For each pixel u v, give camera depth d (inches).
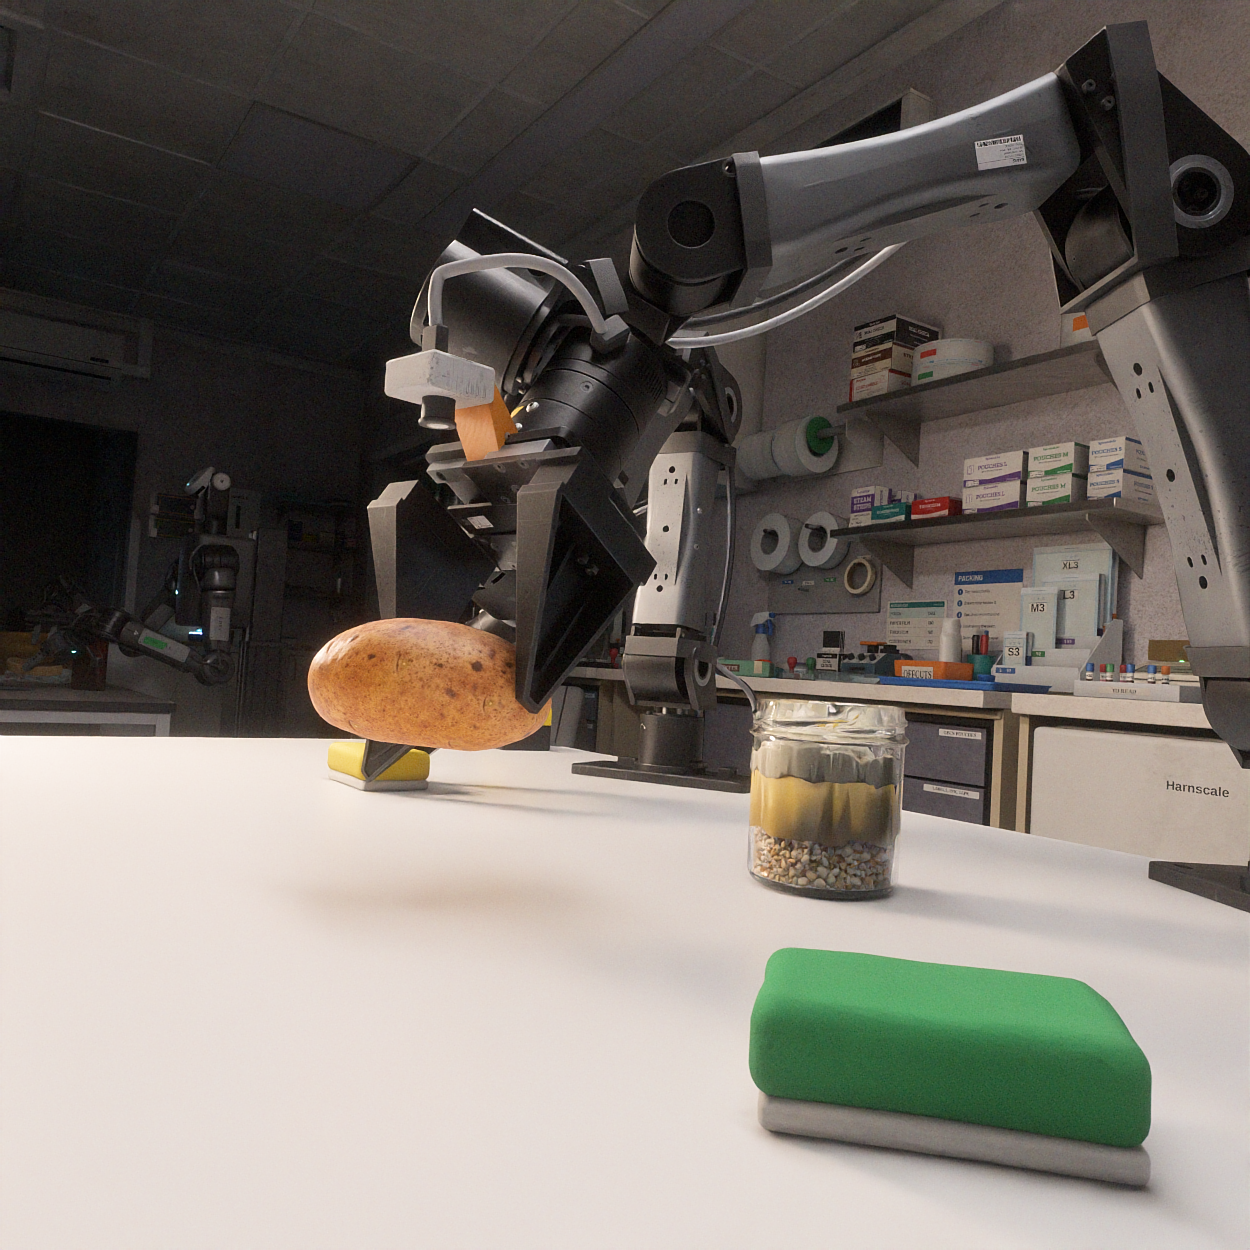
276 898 17.91
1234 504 21.08
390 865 21.24
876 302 117.22
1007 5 105.41
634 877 21.46
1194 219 20.74
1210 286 21.17
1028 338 100.18
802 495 125.08
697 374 38.40
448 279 20.40
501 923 17.05
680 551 39.93
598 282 20.64
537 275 22.45
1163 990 15.62
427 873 20.66
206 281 209.61
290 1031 11.74
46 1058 10.68
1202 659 22.66
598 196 161.55
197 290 215.25
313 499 246.28
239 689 126.51
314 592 249.15
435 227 175.63
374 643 17.74
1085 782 66.09
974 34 108.59
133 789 30.13
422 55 127.76
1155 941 18.76
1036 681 88.36
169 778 33.00
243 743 46.41
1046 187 21.74
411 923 16.73
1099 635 87.86
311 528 258.06
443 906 17.99
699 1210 8.37
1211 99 87.39
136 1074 10.39
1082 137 21.72
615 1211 8.28
